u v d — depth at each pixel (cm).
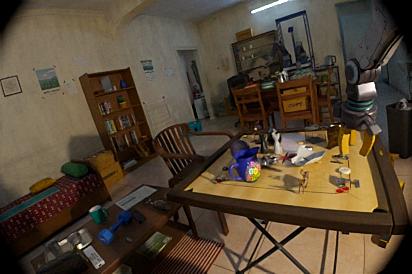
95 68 313.2
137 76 381.4
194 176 96.2
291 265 105.6
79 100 291.0
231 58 539.5
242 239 135.3
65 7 268.2
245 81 440.5
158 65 427.3
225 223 142.9
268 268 108.2
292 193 67.2
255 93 305.9
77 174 217.5
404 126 151.4
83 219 213.1
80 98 292.4
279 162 91.3
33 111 239.3
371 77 40.3
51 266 75.4
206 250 133.3
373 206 49.9
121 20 311.1
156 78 420.4
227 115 572.1
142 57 393.0
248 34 464.9
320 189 64.8
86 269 85.0
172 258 133.2
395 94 357.5
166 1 363.7
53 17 257.4
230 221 156.5
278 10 433.3
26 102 232.3
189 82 940.2
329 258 101.7
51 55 258.0
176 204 124.3
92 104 291.4
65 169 237.3
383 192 53.2
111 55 337.4
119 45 350.0
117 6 302.3
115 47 343.9
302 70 283.5
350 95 45.8
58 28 264.5
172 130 179.8
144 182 273.1
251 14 469.1
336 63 409.2
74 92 285.0
